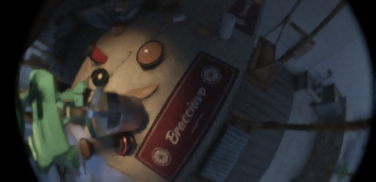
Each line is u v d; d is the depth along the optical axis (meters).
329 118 0.892
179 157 0.379
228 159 0.598
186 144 0.392
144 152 0.386
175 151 0.386
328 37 0.431
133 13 0.565
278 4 0.661
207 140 0.396
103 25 1.767
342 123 0.058
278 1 0.627
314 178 0.596
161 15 0.586
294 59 1.163
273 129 0.316
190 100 0.433
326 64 0.696
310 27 0.573
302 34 0.733
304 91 1.153
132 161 0.378
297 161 1.032
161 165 0.371
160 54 0.425
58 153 0.054
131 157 0.383
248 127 0.684
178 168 0.367
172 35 0.526
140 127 0.417
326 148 0.700
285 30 0.900
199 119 0.413
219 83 0.445
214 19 0.551
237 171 1.123
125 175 0.347
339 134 0.521
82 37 2.125
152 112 0.431
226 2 0.610
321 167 0.596
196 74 0.458
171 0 0.573
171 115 0.421
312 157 0.924
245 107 1.329
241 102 1.347
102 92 0.226
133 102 0.295
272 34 1.107
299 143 1.115
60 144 0.067
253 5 0.603
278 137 1.192
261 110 1.306
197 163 1.184
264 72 0.782
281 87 1.368
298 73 1.306
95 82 0.403
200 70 0.462
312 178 0.633
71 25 2.435
